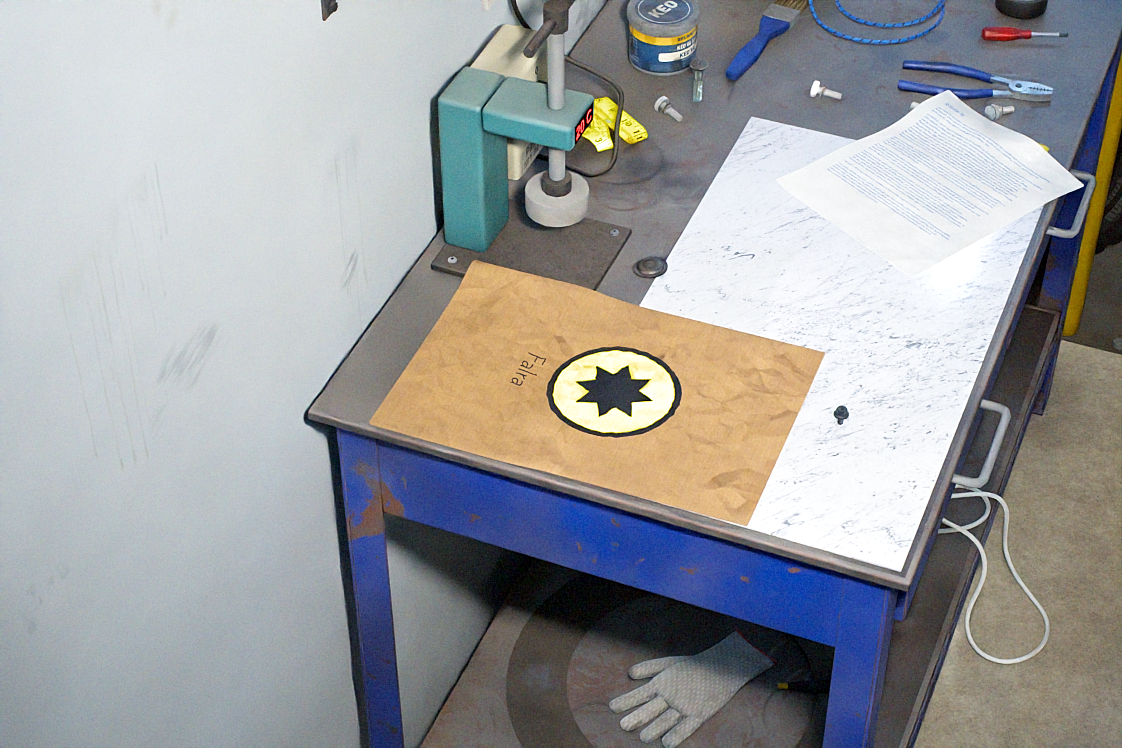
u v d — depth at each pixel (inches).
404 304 86.44
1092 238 130.26
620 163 93.62
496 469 79.39
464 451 79.88
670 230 89.97
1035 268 95.07
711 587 80.31
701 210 90.83
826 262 88.07
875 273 87.50
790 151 94.02
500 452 79.67
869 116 96.18
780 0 102.85
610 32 101.66
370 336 84.95
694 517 77.15
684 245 89.02
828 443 79.87
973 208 90.72
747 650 106.32
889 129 95.34
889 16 102.50
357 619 90.55
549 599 109.67
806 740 102.55
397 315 85.92
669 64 98.33
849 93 97.58
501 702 104.90
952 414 81.01
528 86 84.34
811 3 102.43
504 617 109.12
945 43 100.66
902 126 95.44
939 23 101.84
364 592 89.09
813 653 106.69
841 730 82.46
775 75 98.75
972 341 84.21
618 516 79.81
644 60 98.48
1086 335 135.73
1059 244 124.10
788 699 104.88
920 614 109.00
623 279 87.52
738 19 102.42
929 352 83.74
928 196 91.39
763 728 103.52
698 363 83.30
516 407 81.61
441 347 84.29
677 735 102.27
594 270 87.49
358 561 87.86
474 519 83.33
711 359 83.47
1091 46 100.35
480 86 84.38
